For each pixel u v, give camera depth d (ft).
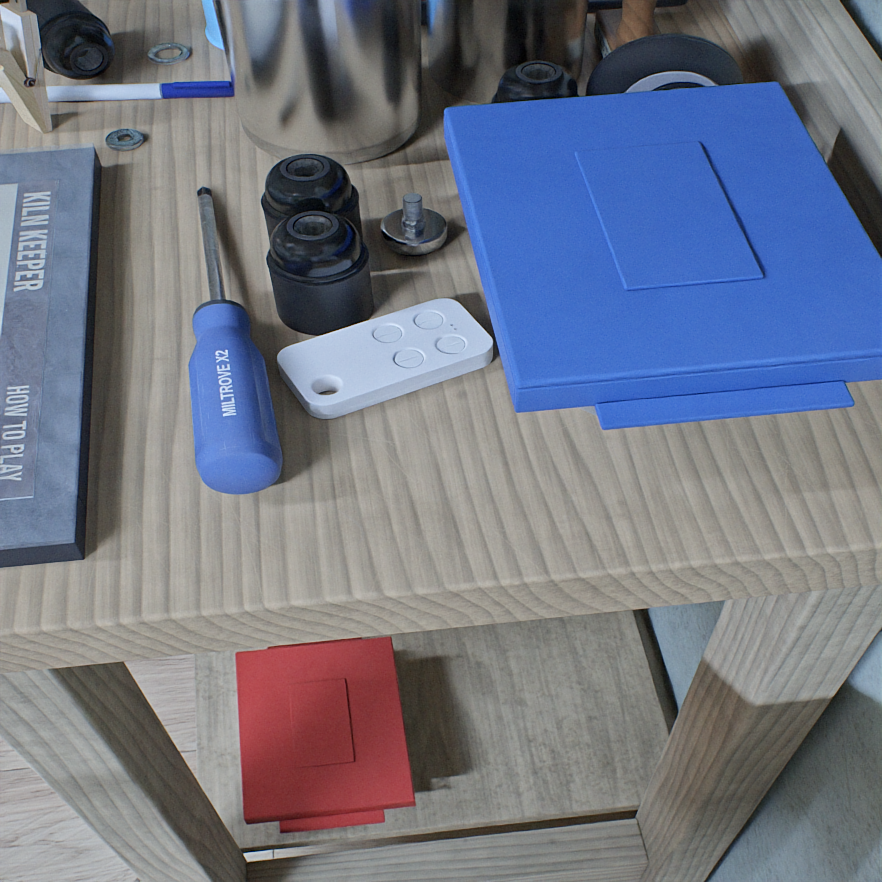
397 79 1.757
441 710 3.598
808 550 1.394
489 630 3.771
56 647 1.386
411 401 1.552
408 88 1.794
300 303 1.577
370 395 1.527
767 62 1.952
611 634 3.753
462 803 3.412
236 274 1.713
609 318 1.336
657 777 3.087
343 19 1.621
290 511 1.442
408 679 3.666
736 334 1.316
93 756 2.032
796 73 1.843
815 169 1.497
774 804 2.832
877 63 1.688
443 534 1.417
